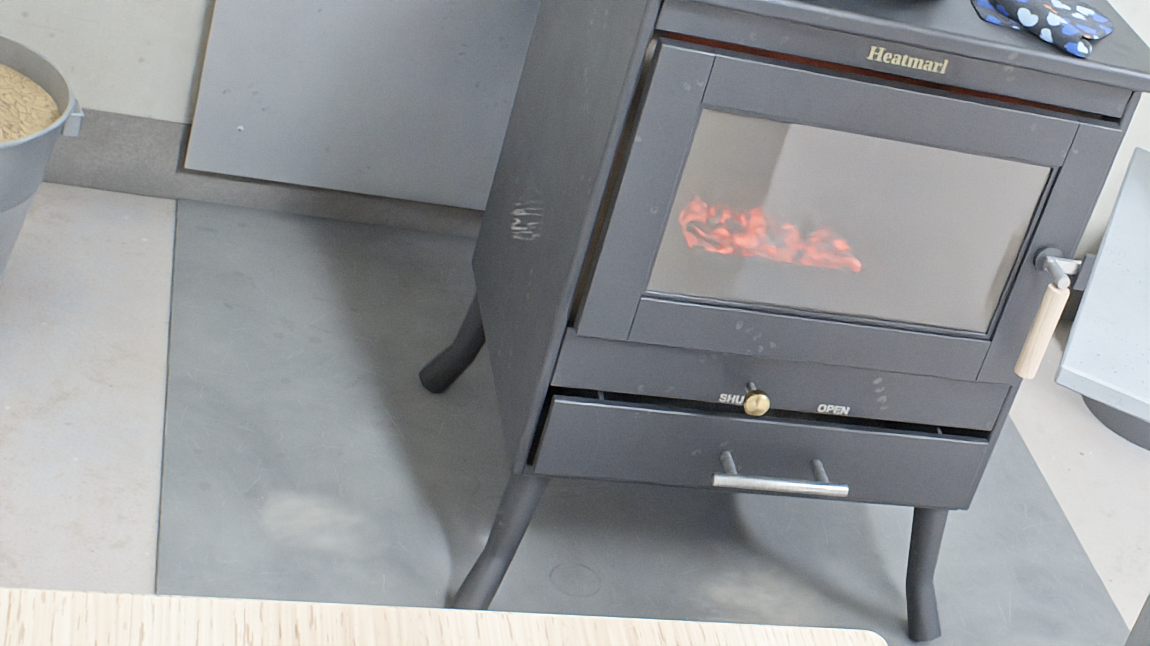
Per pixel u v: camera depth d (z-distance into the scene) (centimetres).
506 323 177.0
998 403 181.1
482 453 195.5
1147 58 168.3
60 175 212.6
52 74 189.3
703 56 150.3
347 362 201.3
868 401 175.9
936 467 181.1
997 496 222.0
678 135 153.2
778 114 155.2
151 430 181.8
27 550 162.6
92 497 171.0
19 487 168.9
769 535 200.0
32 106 185.7
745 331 165.2
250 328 200.7
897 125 159.3
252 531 173.4
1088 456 238.5
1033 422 241.3
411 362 205.3
